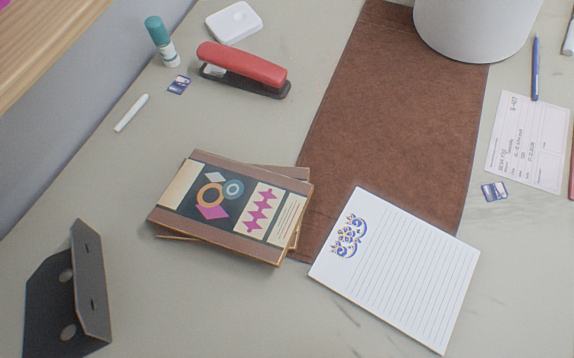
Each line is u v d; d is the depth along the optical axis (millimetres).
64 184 664
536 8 734
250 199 617
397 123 727
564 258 622
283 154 696
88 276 546
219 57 721
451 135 717
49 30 364
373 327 571
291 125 724
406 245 616
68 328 567
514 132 725
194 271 602
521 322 578
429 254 610
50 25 366
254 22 821
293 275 602
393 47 813
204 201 615
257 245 578
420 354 556
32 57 349
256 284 595
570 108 754
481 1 689
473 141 712
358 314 578
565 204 664
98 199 653
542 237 637
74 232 548
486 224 644
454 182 673
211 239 582
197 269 604
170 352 553
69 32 372
